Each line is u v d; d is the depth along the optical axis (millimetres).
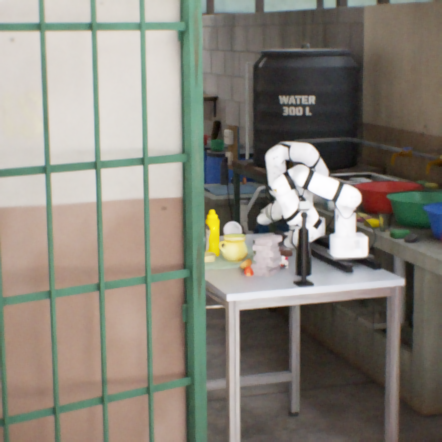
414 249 5028
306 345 6311
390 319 4077
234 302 3866
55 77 2818
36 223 2866
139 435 3051
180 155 2882
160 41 2885
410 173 6812
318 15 8102
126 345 2996
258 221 4635
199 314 2971
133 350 3005
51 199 2673
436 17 6370
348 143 7150
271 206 4564
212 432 4951
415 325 5153
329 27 7916
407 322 5700
